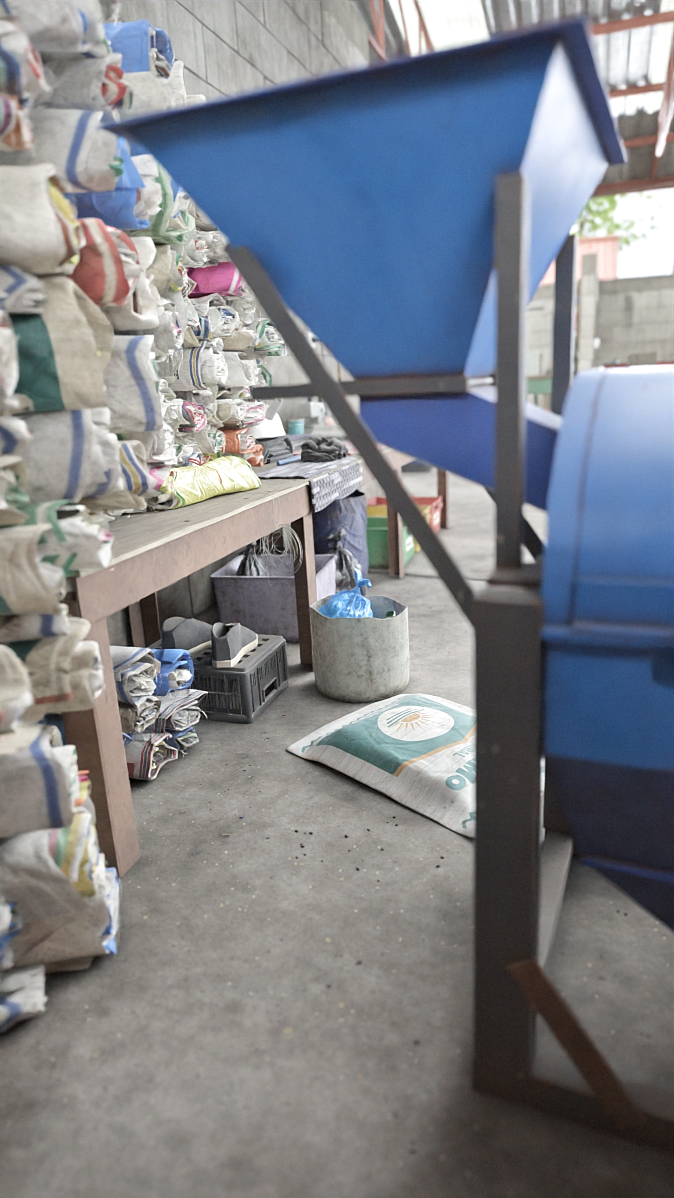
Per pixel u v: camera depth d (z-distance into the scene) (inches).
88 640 54.90
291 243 36.93
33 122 48.14
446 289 36.23
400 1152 37.71
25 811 44.57
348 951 51.09
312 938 52.46
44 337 47.20
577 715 33.08
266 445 112.02
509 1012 38.35
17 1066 43.70
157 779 74.85
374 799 69.25
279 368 155.39
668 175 393.08
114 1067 43.30
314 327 40.09
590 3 264.96
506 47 28.37
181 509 75.87
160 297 65.76
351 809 67.85
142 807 69.99
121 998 48.17
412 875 58.48
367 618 86.37
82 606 53.73
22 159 48.68
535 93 29.18
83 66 51.18
